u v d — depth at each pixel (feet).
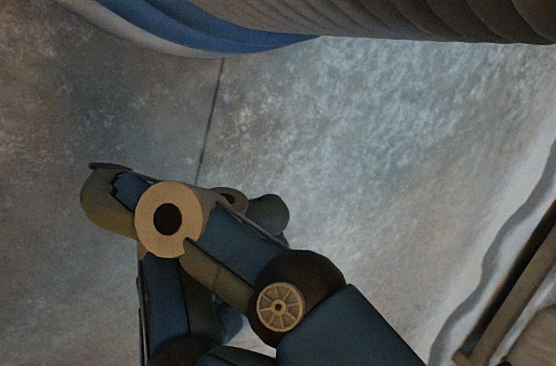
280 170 3.073
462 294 6.069
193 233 0.581
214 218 0.592
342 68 2.918
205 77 2.428
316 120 3.021
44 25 1.934
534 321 6.716
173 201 0.589
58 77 2.054
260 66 2.578
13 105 2.018
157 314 0.621
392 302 5.070
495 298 6.863
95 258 2.631
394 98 3.337
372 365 0.500
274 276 0.543
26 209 2.275
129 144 2.386
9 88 1.979
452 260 5.360
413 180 4.033
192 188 0.588
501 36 0.951
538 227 6.279
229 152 2.761
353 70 2.978
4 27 1.869
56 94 2.084
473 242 5.416
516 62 3.957
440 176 4.246
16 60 1.943
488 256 5.871
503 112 4.263
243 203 0.828
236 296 0.566
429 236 4.742
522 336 6.856
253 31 1.560
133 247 2.734
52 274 2.536
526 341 6.810
